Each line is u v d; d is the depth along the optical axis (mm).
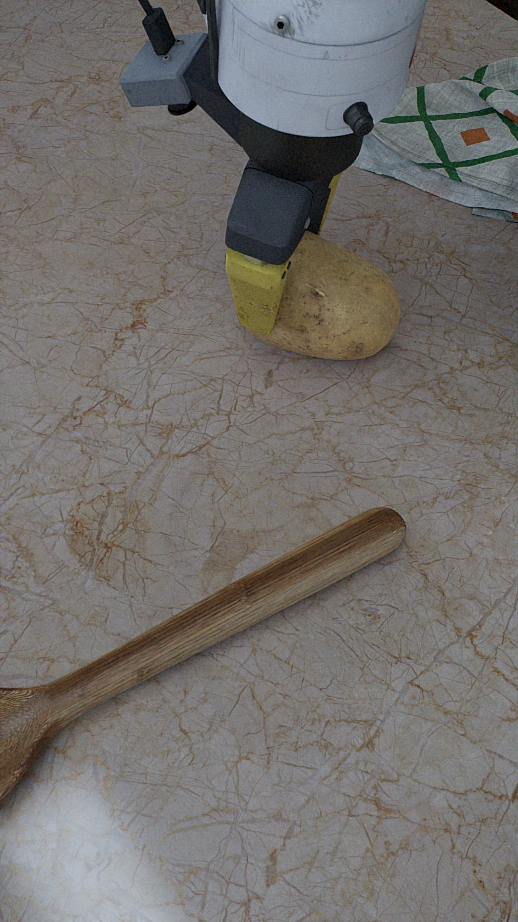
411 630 460
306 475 513
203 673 443
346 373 557
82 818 402
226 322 578
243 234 433
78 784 411
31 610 459
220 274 603
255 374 554
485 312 592
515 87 736
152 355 560
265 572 453
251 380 551
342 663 449
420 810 410
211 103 431
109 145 678
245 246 438
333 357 537
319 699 438
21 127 687
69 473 508
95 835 399
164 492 503
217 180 659
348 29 343
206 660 447
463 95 713
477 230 638
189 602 465
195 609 441
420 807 410
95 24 772
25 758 399
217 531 490
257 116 387
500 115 707
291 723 430
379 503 504
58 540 483
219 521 493
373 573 478
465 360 567
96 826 401
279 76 364
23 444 518
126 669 423
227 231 437
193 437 525
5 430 523
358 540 465
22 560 475
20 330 568
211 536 488
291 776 416
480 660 452
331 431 531
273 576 451
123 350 562
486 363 566
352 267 517
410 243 627
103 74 730
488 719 435
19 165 661
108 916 380
